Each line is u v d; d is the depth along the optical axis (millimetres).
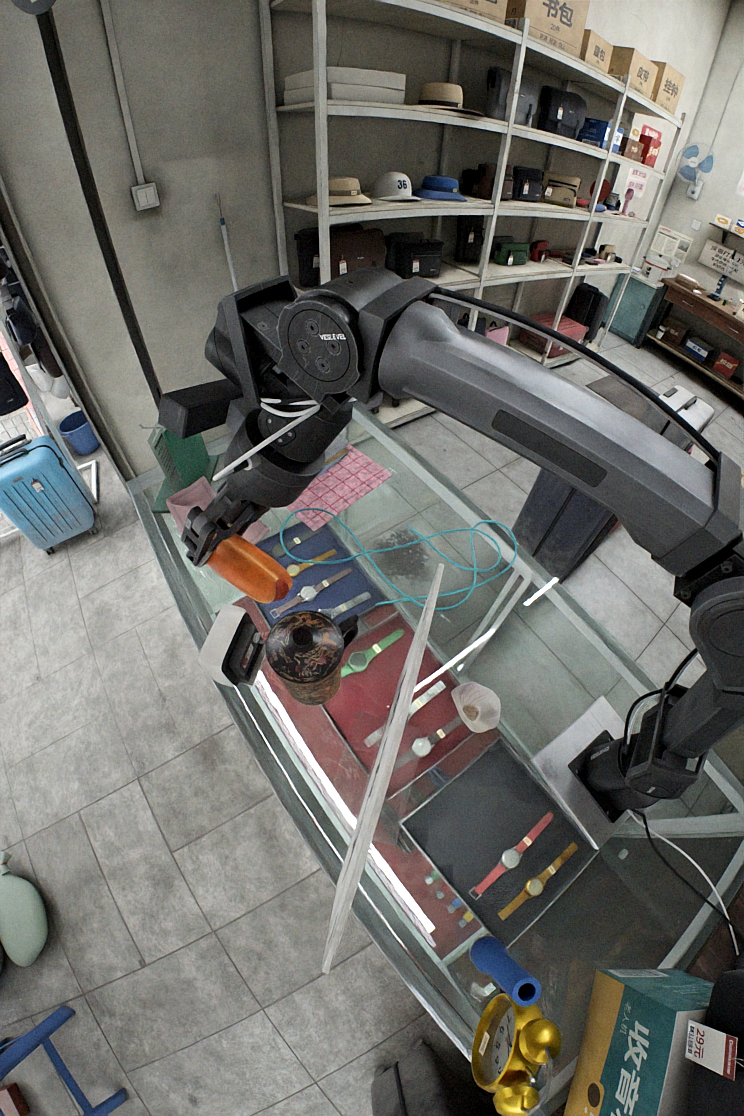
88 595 1678
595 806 421
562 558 1400
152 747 1323
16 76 516
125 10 567
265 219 1389
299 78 889
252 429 293
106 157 900
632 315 3190
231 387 311
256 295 239
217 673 460
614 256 2383
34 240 882
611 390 2774
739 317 2379
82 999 787
